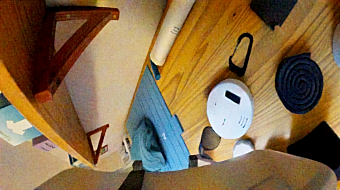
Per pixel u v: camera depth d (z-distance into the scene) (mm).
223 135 220
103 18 197
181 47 309
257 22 152
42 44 102
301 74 95
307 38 89
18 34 50
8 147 160
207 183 55
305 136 109
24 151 245
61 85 224
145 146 456
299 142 116
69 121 244
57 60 110
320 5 58
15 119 122
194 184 57
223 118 214
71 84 304
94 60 310
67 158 691
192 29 268
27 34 67
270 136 167
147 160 475
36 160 322
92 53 288
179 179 64
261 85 171
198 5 238
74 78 298
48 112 116
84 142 433
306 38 91
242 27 177
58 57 112
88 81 352
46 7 127
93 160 566
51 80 96
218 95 217
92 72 337
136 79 553
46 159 418
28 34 70
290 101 114
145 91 511
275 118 156
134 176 64
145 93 515
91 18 178
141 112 592
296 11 94
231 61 206
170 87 380
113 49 332
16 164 187
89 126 582
